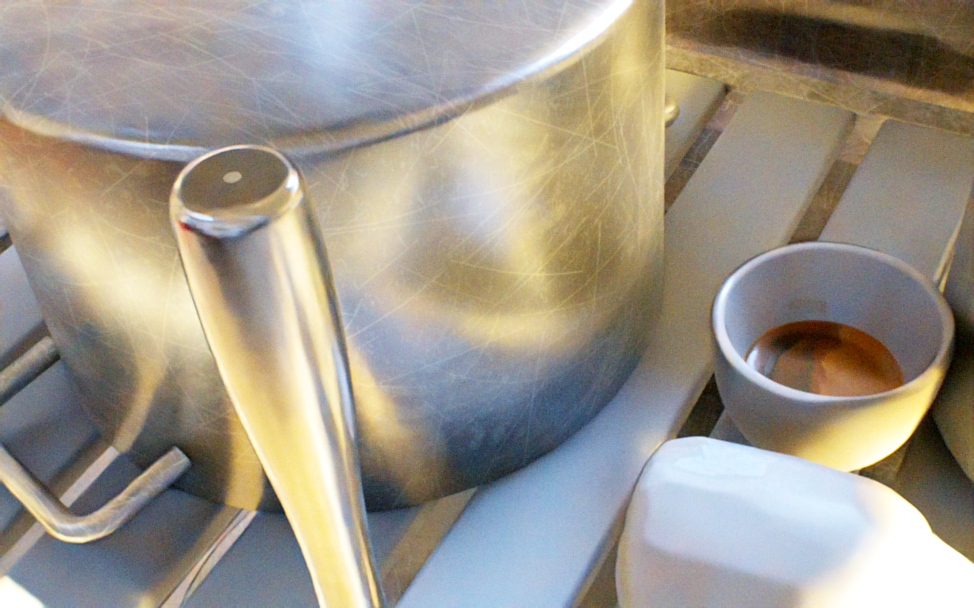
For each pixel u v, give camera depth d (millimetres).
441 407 389
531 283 375
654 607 328
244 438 393
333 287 194
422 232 342
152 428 409
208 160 182
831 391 402
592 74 348
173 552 411
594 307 405
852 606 315
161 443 413
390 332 363
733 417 399
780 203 517
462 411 393
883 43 582
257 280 179
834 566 318
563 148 353
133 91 337
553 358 402
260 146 184
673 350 460
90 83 341
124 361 389
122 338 380
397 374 374
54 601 400
